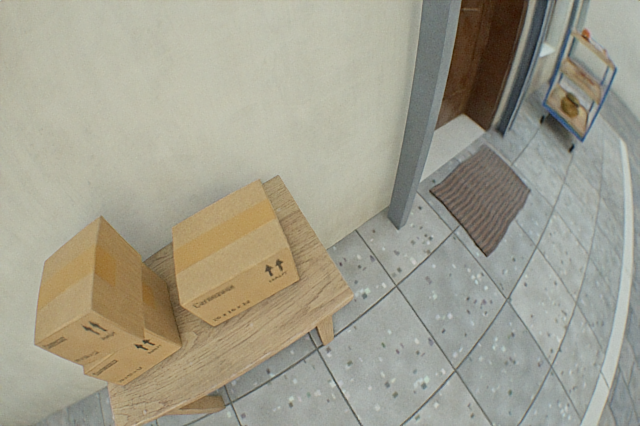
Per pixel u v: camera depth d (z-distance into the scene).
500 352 0.712
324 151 0.666
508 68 1.041
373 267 0.986
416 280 0.934
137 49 0.262
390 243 1.038
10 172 0.170
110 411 0.650
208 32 0.318
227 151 0.491
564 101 1.286
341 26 0.444
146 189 0.418
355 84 0.571
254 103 0.458
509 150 1.303
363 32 0.480
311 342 0.847
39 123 0.192
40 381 0.400
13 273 0.231
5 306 0.219
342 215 0.946
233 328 0.413
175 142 0.404
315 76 0.496
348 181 0.824
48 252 0.302
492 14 0.939
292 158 0.615
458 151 1.315
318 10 0.395
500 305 0.814
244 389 0.761
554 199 1.053
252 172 0.568
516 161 1.245
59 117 0.219
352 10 0.428
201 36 0.316
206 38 0.323
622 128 1.569
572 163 1.205
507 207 1.061
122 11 0.209
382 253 1.016
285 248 0.361
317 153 0.655
